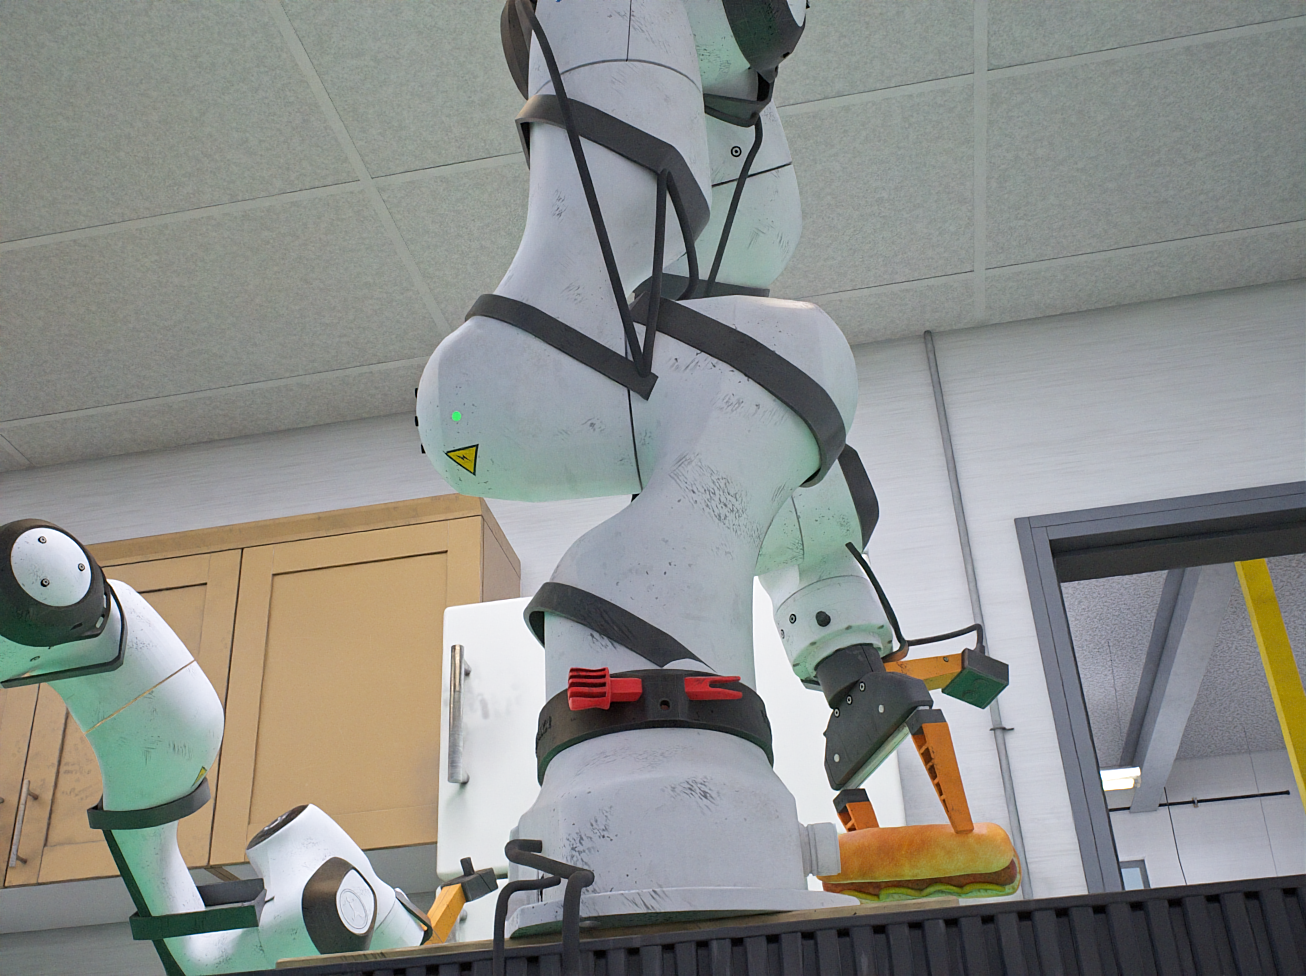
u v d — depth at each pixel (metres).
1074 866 2.769
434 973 0.537
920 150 2.902
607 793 0.611
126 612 1.264
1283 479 3.074
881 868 1.074
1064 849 2.788
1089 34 2.662
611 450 0.814
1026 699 2.947
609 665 0.718
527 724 2.307
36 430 3.621
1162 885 10.761
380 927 1.371
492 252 3.114
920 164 2.937
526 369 0.812
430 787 2.768
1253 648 9.433
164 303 3.215
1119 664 9.566
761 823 0.603
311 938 1.257
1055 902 0.502
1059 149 2.916
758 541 0.797
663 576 0.739
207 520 3.571
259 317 3.271
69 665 1.232
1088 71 2.739
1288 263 3.261
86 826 2.870
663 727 0.681
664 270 1.115
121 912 3.020
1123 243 3.177
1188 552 3.176
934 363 3.365
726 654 0.733
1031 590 3.048
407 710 2.858
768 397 0.796
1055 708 2.914
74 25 2.546
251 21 2.555
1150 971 0.489
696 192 0.870
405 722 2.846
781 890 0.565
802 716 2.224
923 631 3.063
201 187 2.906
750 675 0.747
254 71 2.653
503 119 2.782
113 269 3.109
